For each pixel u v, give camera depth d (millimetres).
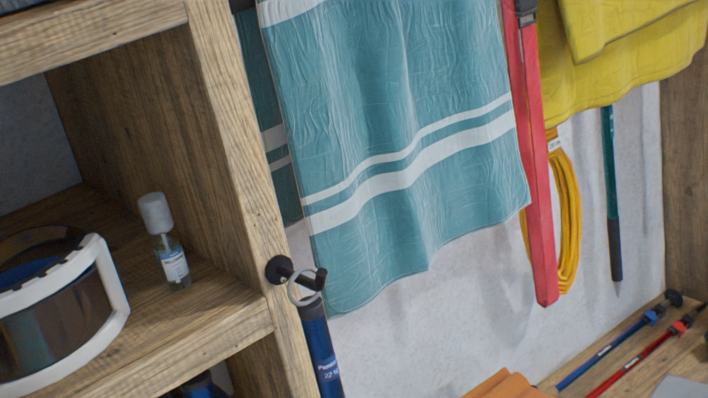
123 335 769
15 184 1106
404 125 965
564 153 1608
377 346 1581
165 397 1062
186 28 677
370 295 1005
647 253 2050
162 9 653
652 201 2005
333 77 900
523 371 1872
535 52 1082
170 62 732
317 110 888
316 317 750
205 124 727
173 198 876
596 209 1881
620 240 1821
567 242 1684
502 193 1090
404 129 966
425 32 971
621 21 1146
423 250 1024
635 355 1930
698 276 2034
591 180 1843
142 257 906
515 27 1093
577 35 1084
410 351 1638
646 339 1973
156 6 649
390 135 960
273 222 766
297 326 814
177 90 746
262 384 894
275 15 831
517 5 1041
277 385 856
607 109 1684
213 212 799
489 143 1056
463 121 1037
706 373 1831
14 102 1079
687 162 1923
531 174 1184
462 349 1729
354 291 987
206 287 819
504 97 1059
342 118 922
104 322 753
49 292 698
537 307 1843
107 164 1022
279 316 798
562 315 1906
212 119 710
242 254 784
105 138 984
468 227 1095
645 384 1837
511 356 1832
